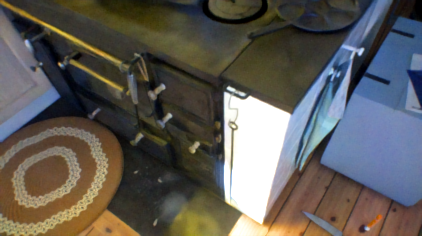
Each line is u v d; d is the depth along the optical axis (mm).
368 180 1371
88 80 1296
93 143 1628
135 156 1575
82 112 1772
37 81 1629
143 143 1457
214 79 759
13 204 1441
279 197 1410
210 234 1321
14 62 1490
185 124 1043
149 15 918
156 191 1452
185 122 1032
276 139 824
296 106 692
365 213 1350
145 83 1006
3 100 1526
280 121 761
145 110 1164
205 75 770
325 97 976
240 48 810
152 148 1430
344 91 912
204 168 1268
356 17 844
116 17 918
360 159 1308
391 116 1069
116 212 1400
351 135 1242
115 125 1518
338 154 1368
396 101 1051
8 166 1567
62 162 1565
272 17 884
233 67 767
